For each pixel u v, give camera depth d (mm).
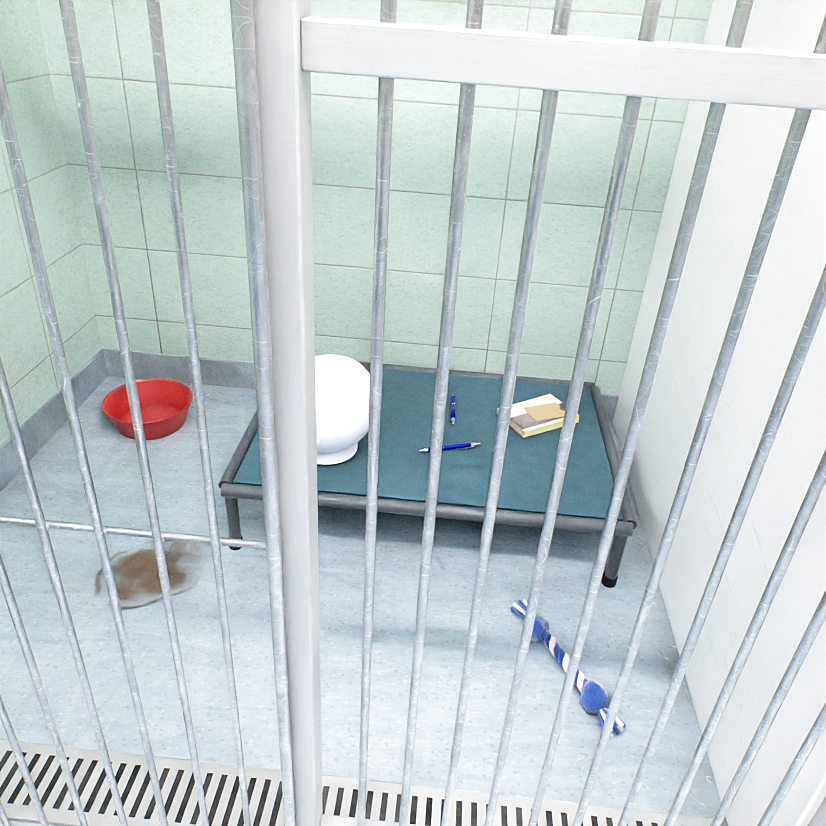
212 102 1639
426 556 654
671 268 501
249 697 1180
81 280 1854
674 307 1525
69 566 1403
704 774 1112
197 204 1764
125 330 529
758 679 995
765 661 979
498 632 1326
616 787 1086
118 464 1688
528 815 1042
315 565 682
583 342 534
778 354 1024
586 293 1804
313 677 735
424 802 1049
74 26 426
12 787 1032
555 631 1336
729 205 1265
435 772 1089
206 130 1672
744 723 1025
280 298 517
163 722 1133
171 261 1847
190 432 1817
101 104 1660
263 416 552
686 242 489
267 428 558
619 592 1431
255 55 427
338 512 1588
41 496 1575
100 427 1812
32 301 1647
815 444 901
